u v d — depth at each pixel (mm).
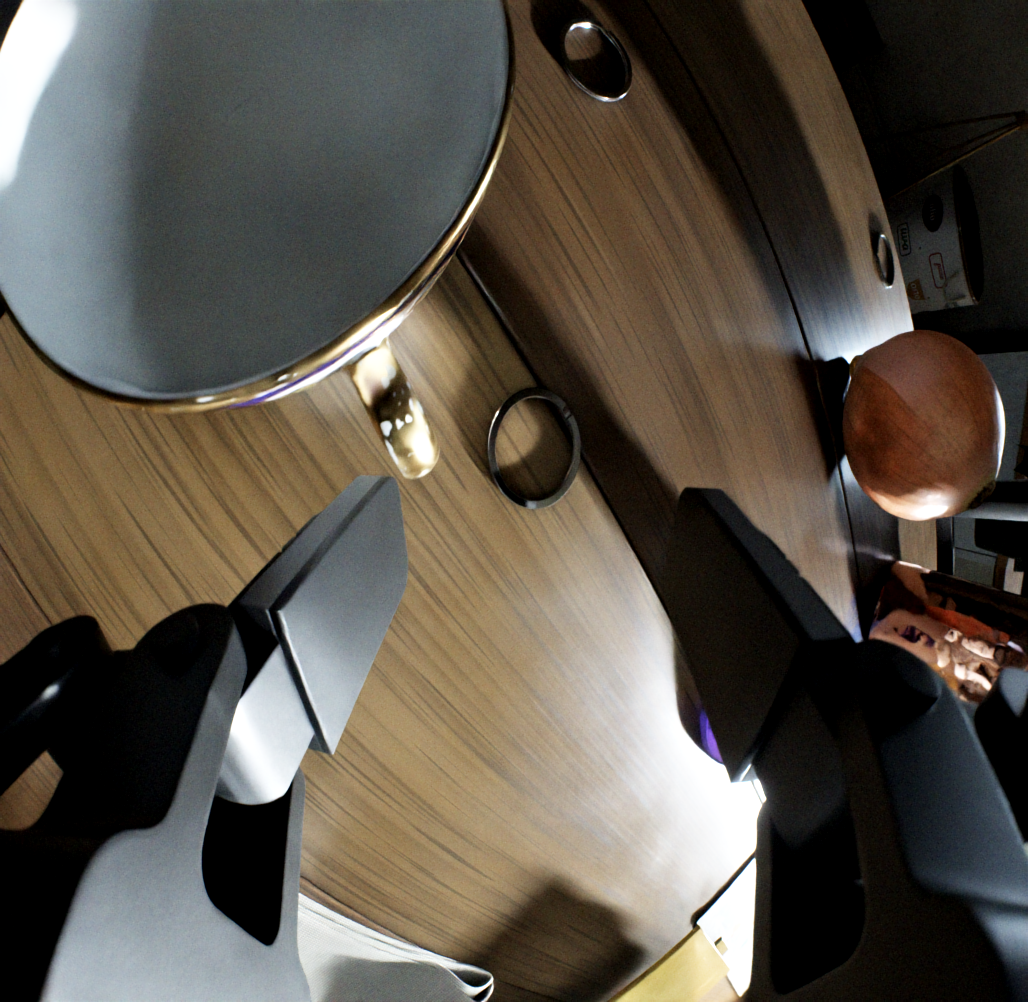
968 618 135
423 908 124
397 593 70
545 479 115
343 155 81
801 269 139
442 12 54
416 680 111
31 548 70
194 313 68
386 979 119
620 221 111
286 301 83
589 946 159
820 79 133
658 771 149
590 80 101
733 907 202
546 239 105
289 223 80
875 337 165
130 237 56
